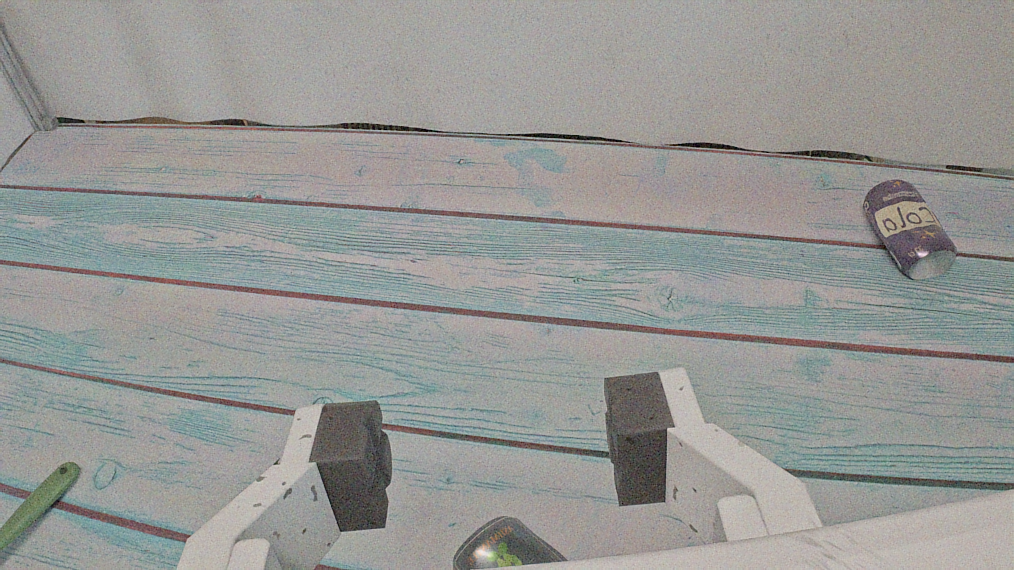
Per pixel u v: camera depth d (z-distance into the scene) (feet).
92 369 2.462
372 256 2.710
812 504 0.334
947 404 2.100
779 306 2.407
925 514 0.291
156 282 2.717
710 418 2.160
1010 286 2.366
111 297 2.685
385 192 2.935
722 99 2.816
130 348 2.513
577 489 2.050
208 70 3.185
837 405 2.143
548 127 3.074
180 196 3.039
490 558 1.804
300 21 2.894
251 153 3.185
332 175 3.034
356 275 2.654
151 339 2.533
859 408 2.128
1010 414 2.048
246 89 3.202
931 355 2.221
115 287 2.718
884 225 2.487
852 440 2.062
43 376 2.457
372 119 3.228
